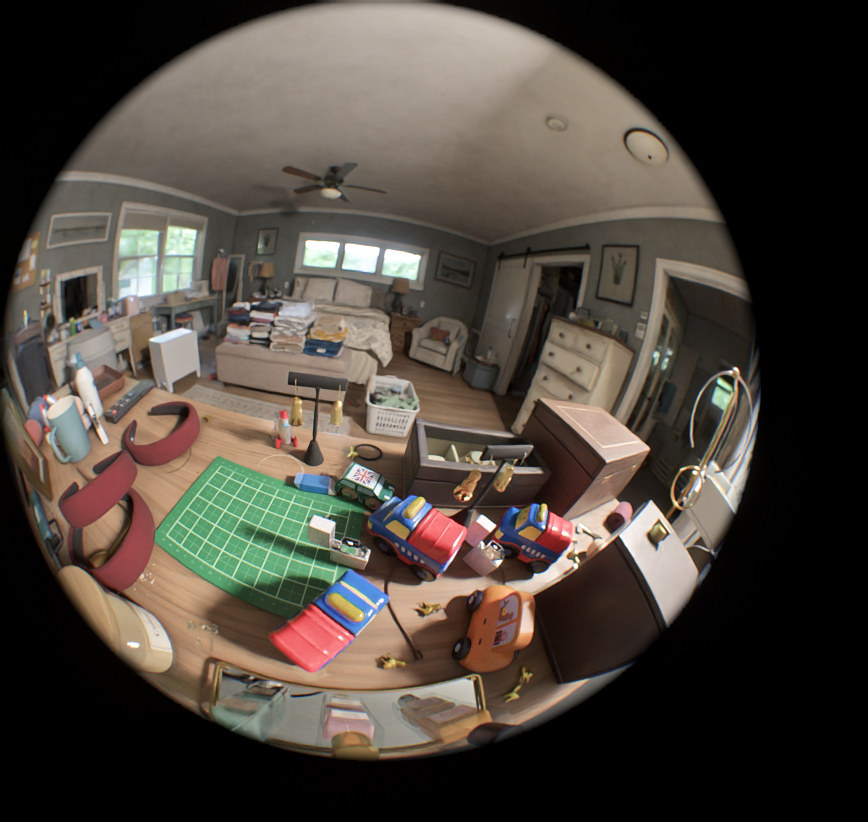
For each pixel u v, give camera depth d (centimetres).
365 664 8.0
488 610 11.5
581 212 119.2
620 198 60.0
